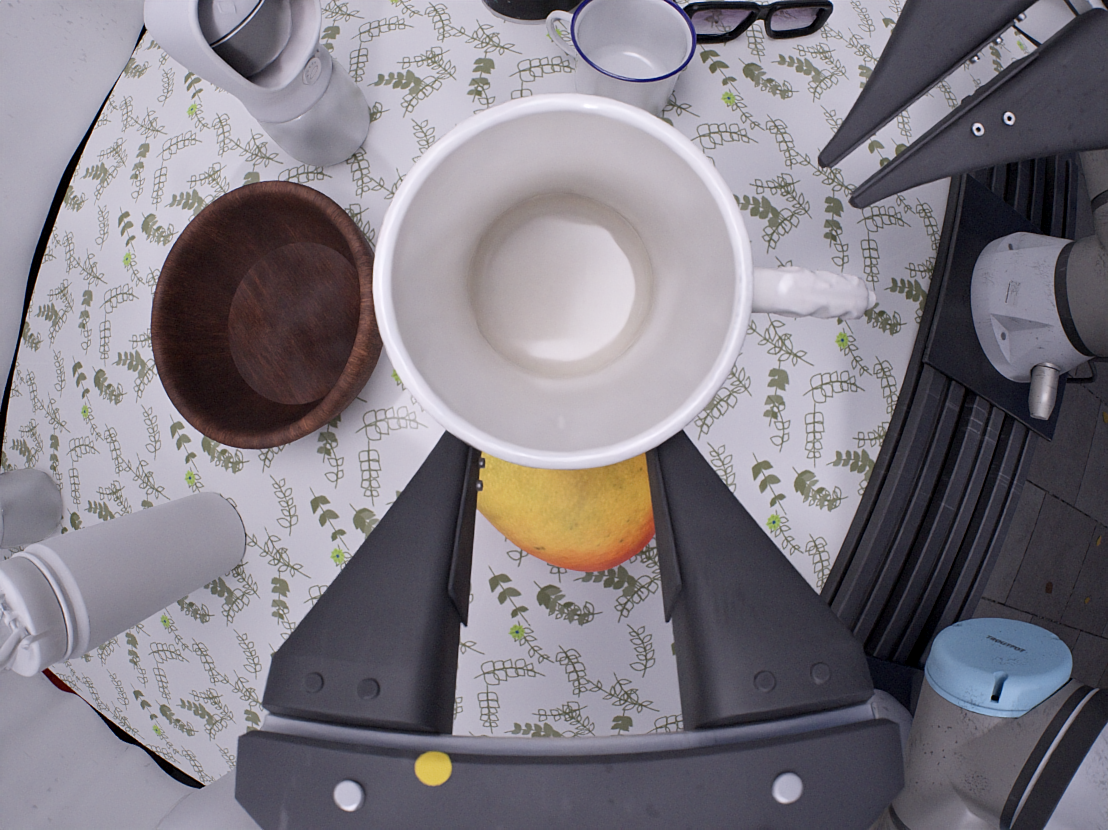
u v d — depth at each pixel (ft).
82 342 1.325
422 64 1.294
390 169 1.307
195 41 0.612
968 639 0.749
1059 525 4.273
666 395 0.467
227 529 1.256
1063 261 0.876
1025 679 0.577
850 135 0.397
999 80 0.305
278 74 0.859
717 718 0.298
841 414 1.331
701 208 0.429
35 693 1.268
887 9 1.277
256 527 1.345
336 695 0.307
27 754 0.977
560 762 0.270
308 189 1.063
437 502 0.440
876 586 1.219
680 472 0.460
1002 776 0.526
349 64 1.293
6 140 0.978
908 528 1.210
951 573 1.260
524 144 0.433
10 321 1.268
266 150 1.303
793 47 1.288
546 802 0.251
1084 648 4.344
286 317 1.308
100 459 1.340
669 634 1.355
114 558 0.832
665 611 0.421
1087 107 0.264
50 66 0.985
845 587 1.241
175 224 1.311
